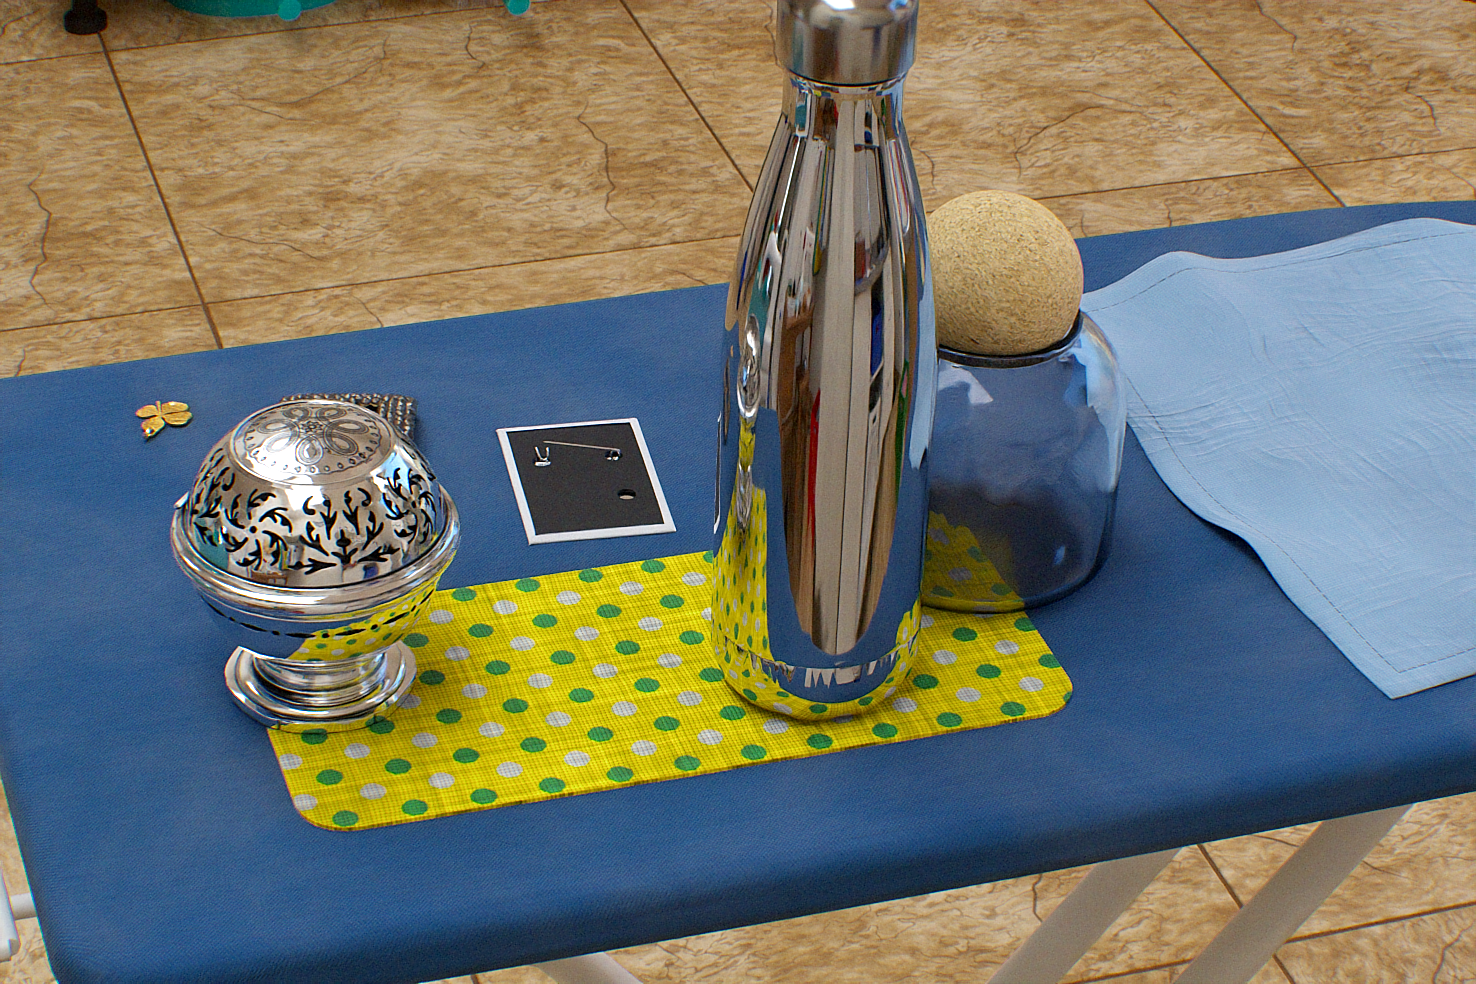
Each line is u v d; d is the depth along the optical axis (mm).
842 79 1107
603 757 1207
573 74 3629
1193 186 3473
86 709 1221
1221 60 3710
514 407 1393
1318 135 3576
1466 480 1371
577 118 3548
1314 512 1344
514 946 1146
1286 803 1218
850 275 1135
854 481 1169
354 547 1166
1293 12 3816
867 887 1179
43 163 3440
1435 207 1558
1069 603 1294
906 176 1137
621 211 3391
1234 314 1461
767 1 3788
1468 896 2576
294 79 3603
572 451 1365
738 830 1179
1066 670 1260
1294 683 1257
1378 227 1526
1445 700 1251
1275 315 1469
